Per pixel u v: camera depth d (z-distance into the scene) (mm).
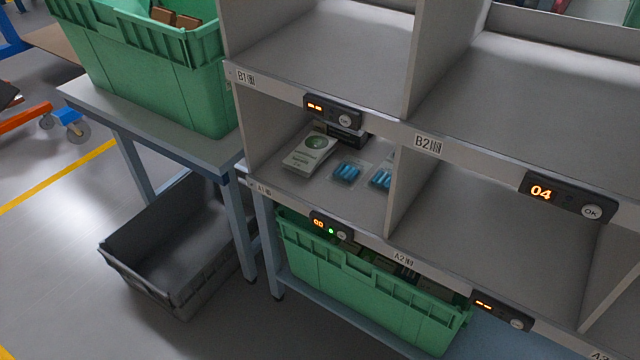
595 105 746
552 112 733
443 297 1294
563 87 789
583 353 807
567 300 847
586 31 868
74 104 1344
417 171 956
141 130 1172
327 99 780
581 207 605
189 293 1441
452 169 1127
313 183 1095
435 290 1312
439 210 1022
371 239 972
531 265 906
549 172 626
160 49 990
